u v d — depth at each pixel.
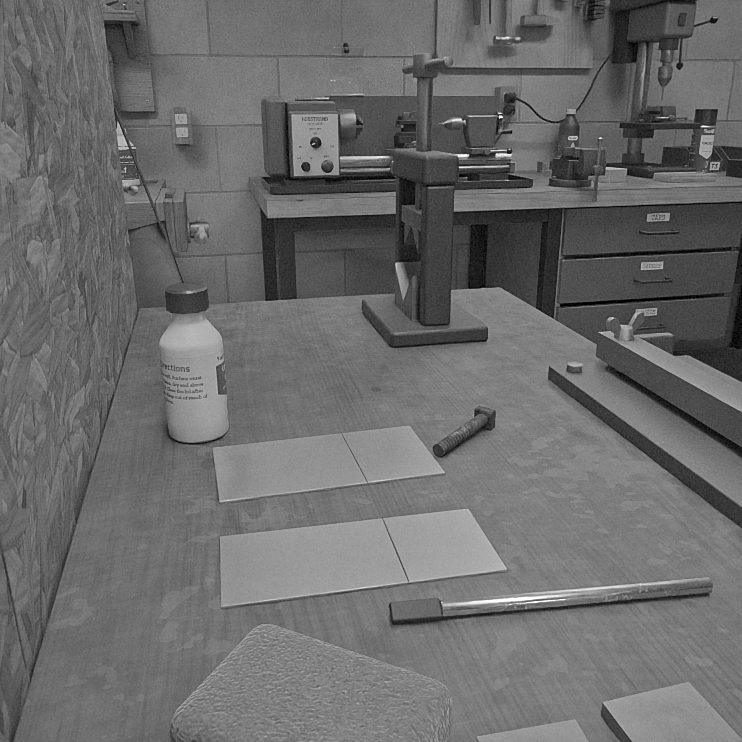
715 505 0.421
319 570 0.364
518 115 2.492
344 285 2.556
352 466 0.469
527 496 0.435
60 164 0.460
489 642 0.317
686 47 2.542
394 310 0.774
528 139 2.527
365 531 0.397
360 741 0.233
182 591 0.351
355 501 0.430
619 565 0.369
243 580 0.356
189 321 0.484
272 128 1.884
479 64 2.389
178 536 0.396
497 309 0.838
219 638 0.320
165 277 0.875
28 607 0.311
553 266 2.027
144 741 0.268
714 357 2.842
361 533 0.395
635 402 0.541
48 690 0.292
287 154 1.940
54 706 0.284
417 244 0.721
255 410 0.561
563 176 2.018
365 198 1.821
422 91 0.691
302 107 1.897
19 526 0.308
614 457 0.483
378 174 2.017
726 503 0.411
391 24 2.308
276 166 1.917
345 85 2.338
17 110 0.361
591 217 1.984
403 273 0.778
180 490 0.444
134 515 0.417
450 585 0.354
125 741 0.268
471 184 1.961
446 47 2.349
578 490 0.442
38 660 0.308
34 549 0.328
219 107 2.278
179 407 0.495
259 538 0.391
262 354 0.689
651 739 0.260
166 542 0.391
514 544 0.387
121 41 2.145
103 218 0.632
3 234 0.319
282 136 1.896
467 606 0.329
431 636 0.320
